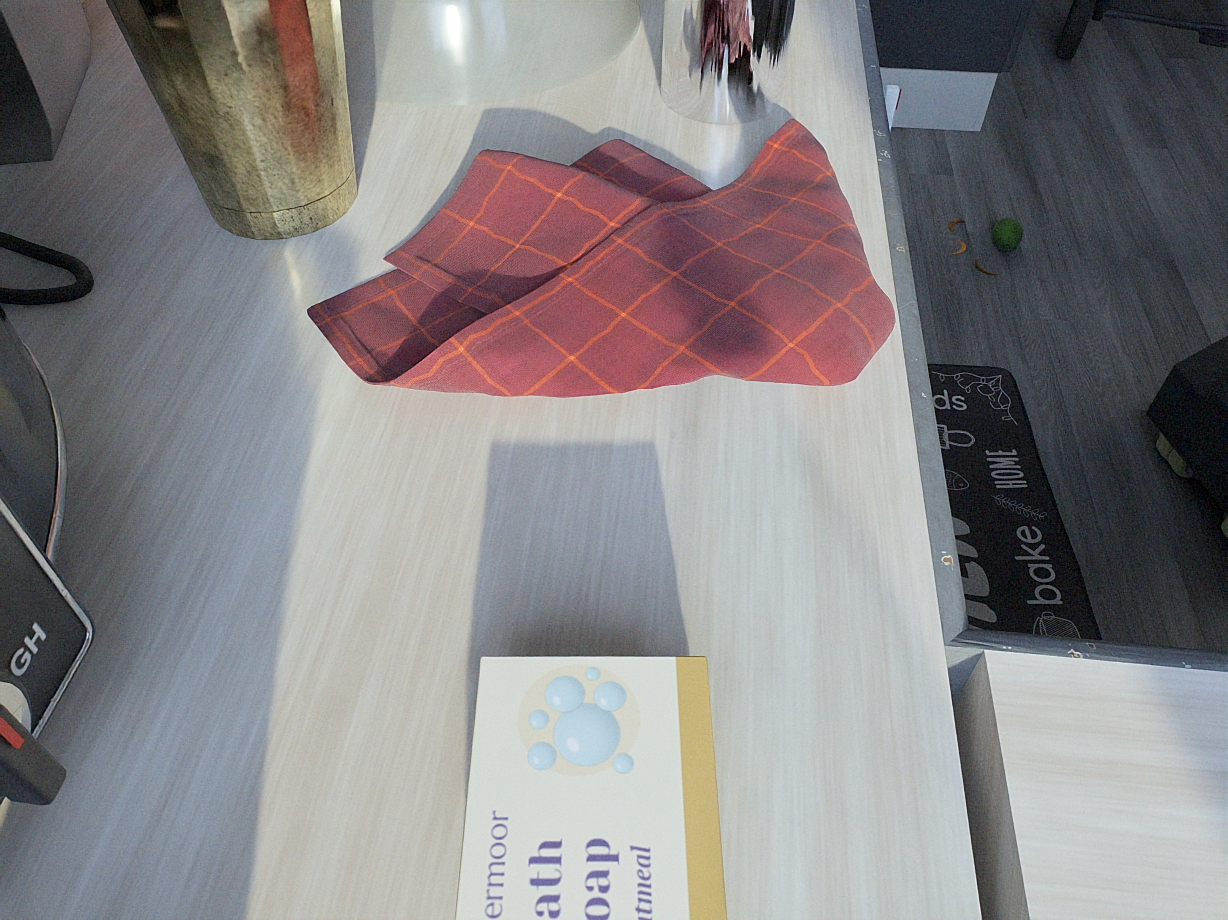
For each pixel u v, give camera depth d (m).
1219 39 2.251
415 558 0.318
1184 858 0.254
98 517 0.329
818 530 0.325
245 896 0.248
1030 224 1.998
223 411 0.363
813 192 0.436
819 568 0.315
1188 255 1.928
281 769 0.270
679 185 0.444
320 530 0.326
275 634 0.299
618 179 0.451
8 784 0.206
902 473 0.342
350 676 0.289
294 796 0.265
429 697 0.285
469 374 0.357
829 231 0.408
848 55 0.550
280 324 0.396
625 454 0.348
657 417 0.361
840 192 0.440
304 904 0.246
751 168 0.456
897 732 0.277
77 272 0.409
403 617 0.303
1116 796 0.265
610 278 0.386
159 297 0.407
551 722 0.245
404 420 0.360
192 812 0.262
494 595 0.308
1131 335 1.769
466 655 0.294
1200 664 0.292
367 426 0.358
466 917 0.214
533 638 0.298
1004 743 0.275
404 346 0.385
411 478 0.341
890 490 0.337
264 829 0.259
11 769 0.201
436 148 0.485
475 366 0.356
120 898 0.247
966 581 1.405
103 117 0.505
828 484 0.339
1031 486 1.519
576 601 0.307
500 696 0.249
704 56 0.475
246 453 0.349
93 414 0.362
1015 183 2.098
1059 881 0.250
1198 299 1.837
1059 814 0.262
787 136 0.461
